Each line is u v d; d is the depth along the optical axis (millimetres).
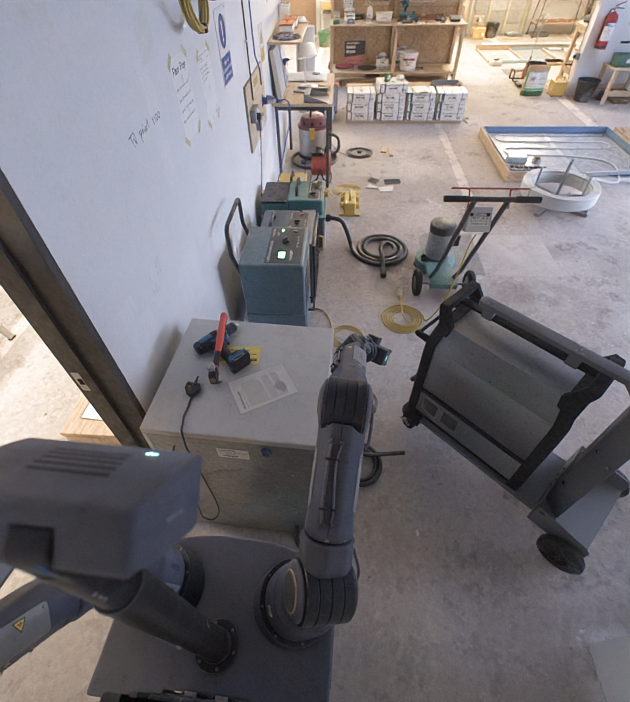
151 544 302
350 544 693
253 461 1369
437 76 6832
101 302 1119
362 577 1741
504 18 8981
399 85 5156
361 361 863
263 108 3225
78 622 1650
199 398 1370
